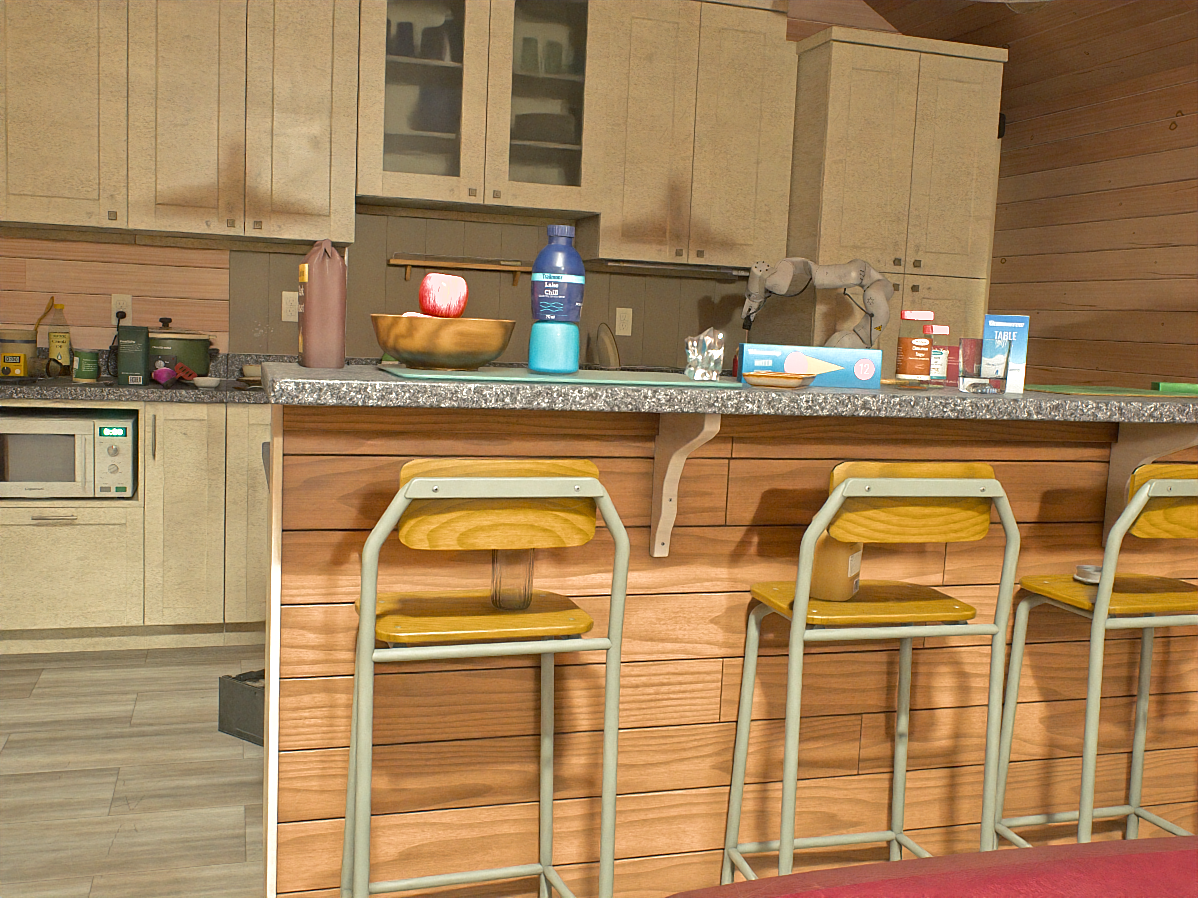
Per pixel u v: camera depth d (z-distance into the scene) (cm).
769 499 209.0
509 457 193.9
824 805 220.0
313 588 186.7
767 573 210.6
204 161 410.3
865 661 218.9
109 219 401.1
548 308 174.1
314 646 187.8
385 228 464.3
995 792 193.7
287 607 185.8
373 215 462.3
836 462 212.1
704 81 460.8
